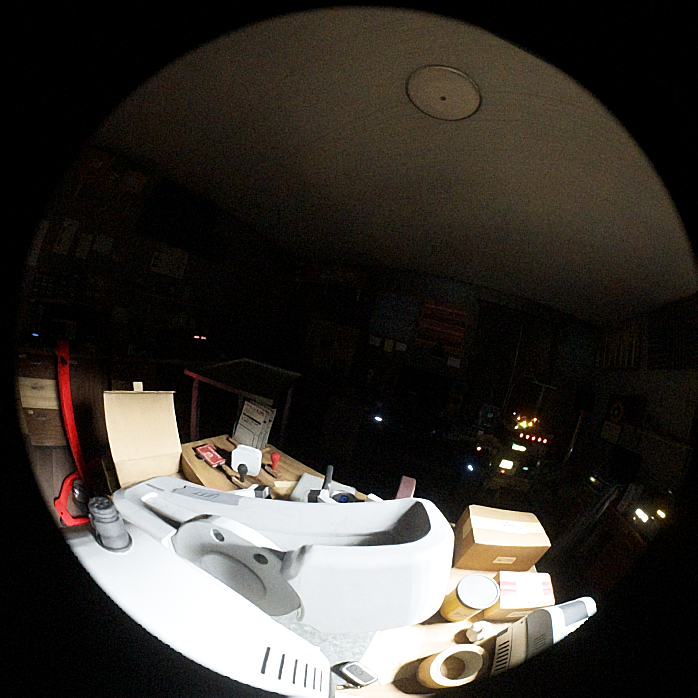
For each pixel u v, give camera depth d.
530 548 0.236
